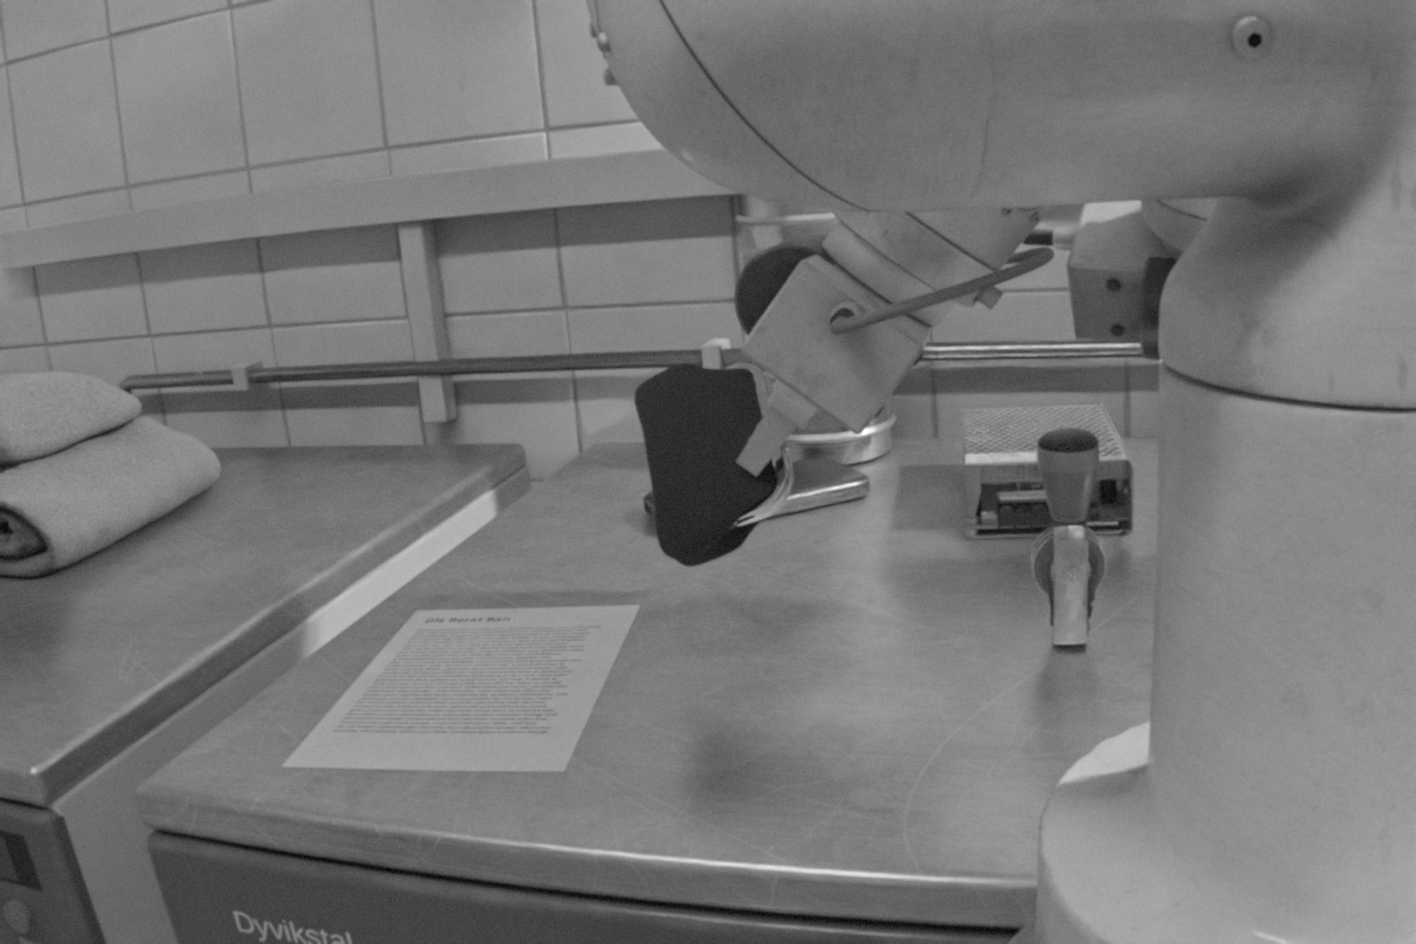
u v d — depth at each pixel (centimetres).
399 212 104.1
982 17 15.8
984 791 45.4
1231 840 20.9
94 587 76.6
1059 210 92.8
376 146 106.9
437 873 46.5
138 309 119.2
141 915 58.3
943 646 58.3
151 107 112.3
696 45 16.6
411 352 111.7
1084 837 24.5
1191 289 20.1
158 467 91.4
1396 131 16.5
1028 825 42.8
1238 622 19.9
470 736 53.4
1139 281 52.0
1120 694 51.6
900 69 16.2
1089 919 21.9
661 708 54.7
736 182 18.9
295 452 108.4
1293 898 20.1
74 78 114.0
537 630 64.5
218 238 110.0
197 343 118.2
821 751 49.7
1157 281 50.9
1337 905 19.7
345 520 86.7
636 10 17.1
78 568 80.8
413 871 47.5
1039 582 56.6
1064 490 54.5
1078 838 24.5
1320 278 17.7
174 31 109.4
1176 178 18.2
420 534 87.6
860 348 49.2
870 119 16.8
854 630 61.1
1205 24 15.7
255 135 110.0
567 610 66.9
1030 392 97.4
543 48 100.3
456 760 51.3
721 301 102.6
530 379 109.1
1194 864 21.8
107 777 56.8
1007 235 51.4
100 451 89.0
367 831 46.8
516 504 87.0
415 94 104.5
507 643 63.1
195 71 109.9
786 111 16.9
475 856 45.5
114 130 114.3
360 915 48.0
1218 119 16.8
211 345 117.8
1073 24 15.8
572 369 104.3
